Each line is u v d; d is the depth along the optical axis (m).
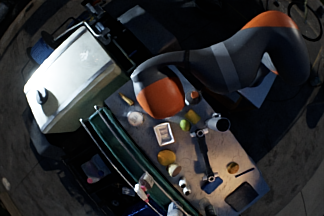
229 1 1.904
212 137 0.932
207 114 0.949
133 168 0.937
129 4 2.097
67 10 2.274
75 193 1.932
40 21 2.372
